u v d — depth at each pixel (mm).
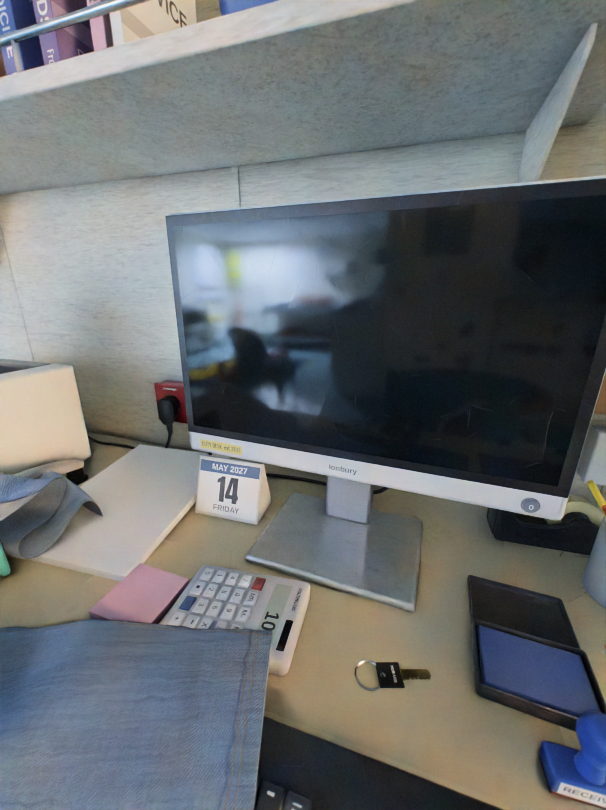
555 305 322
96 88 352
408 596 401
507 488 390
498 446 377
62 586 427
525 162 426
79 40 419
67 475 633
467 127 432
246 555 464
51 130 446
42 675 307
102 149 506
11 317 861
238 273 427
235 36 285
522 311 332
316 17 263
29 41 433
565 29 269
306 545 481
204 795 233
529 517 526
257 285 423
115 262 710
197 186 606
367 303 382
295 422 461
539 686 309
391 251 358
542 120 371
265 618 367
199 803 230
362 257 370
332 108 388
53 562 457
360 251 369
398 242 353
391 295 371
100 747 257
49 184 677
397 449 420
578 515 478
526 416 358
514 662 329
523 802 249
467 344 358
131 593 406
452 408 383
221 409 499
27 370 636
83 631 347
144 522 517
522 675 318
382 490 576
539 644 346
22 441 610
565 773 249
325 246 380
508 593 417
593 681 314
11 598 410
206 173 594
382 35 277
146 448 726
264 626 358
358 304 386
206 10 521
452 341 362
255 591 401
